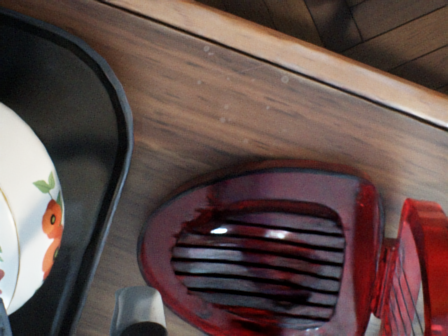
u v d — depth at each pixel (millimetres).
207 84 297
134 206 314
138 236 317
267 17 1026
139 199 313
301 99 296
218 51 294
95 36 296
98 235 305
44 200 259
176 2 291
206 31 292
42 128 305
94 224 311
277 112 298
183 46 294
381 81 291
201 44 293
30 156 258
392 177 301
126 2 292
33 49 297
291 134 300
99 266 323
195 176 308
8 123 258
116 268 322
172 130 304
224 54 294
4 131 254
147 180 310
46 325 330
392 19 1011
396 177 301
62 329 325
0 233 233
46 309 327
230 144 303
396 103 293
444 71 1023
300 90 295
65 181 311
